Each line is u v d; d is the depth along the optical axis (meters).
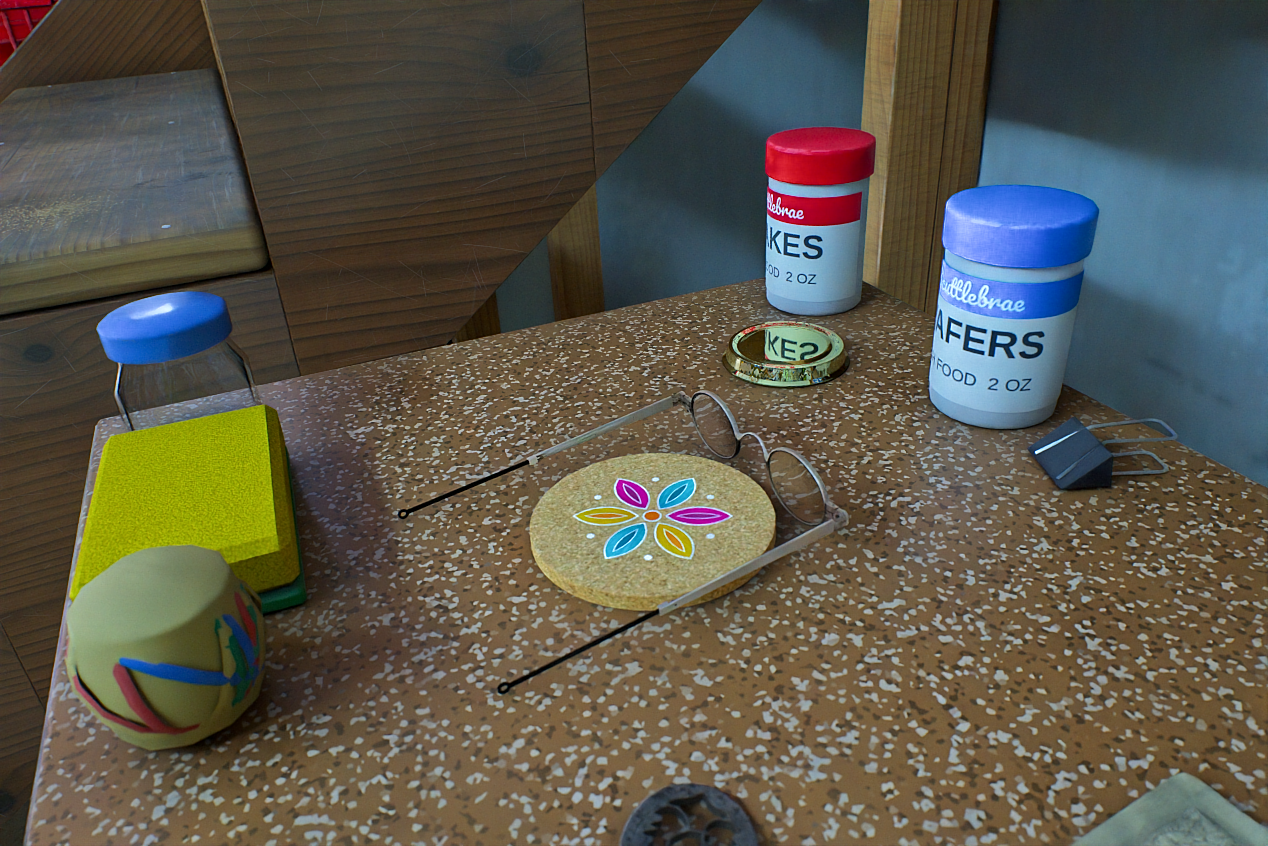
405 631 0.318
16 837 1.133
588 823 0.247
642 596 0.317
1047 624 0.304
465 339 1.734
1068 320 0.392
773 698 0.282
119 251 0.607
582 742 0.272
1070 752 0.259
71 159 0.836
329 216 0.648
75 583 0.305
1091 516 0.354
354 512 0.384
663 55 0.693
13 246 0.607
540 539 0.349
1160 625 0.301
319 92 0.612
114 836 0.252
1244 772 0.250
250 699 0.281
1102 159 1.662
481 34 0.636
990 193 0.403
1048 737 0.264
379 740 0.276
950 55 0.717
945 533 0.349
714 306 0.556
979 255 0.380
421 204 0.670
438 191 0.670
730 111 1.762
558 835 0.245
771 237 0.530
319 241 0.653
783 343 0.482
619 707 0.283
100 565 0.310
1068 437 0.383
